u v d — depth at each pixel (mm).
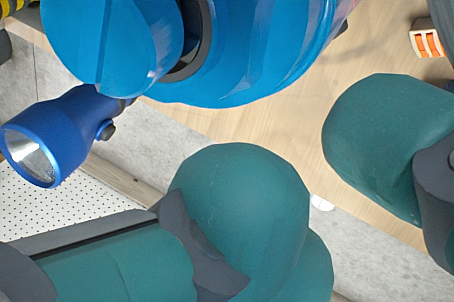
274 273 78
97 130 363
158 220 72
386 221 445
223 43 147
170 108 495
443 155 78
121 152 2164
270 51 158
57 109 340
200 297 71
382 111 87
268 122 446
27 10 441
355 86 94
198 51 151
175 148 1986
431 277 1728
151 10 131
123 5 128
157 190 2184
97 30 141
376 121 87
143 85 140
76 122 342
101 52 144
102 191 2162
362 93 91
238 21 142
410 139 82
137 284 62
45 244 58
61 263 58
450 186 74
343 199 454
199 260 72
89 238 63
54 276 56
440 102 84
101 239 63
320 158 441
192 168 79
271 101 432
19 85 2248
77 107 351
